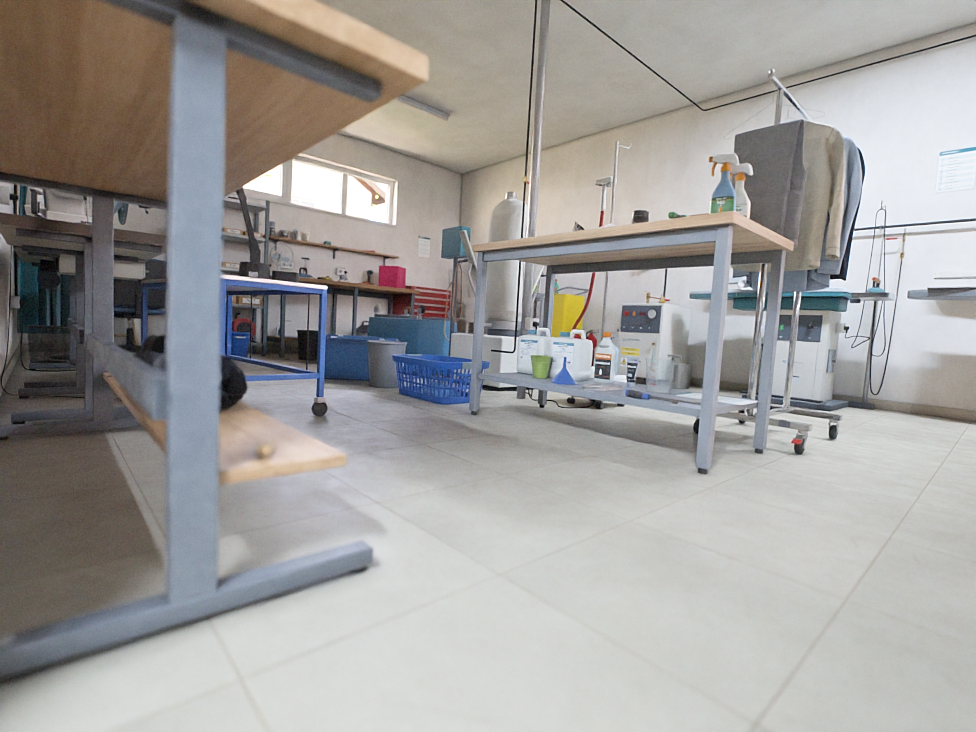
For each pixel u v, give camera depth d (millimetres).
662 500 1387
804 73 4206
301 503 1208
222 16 657
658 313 4570
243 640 685
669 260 2337
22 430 1611
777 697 633
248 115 991
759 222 2114
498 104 5195
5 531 960
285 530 1049
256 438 942
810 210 2144
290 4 657
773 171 2065
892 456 2136
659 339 4570
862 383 3934
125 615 652
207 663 635
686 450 2032
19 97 955
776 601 872
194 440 684
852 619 826
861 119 3915
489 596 838
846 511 1378
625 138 5511
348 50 731
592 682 644
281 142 1137
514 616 784
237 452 839
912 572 1014
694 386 4862
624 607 828
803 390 3757
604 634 749
